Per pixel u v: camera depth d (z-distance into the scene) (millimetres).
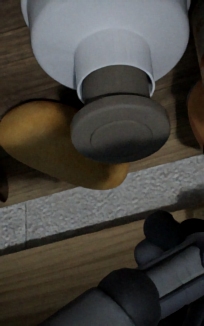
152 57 476
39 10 450
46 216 780
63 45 460
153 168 766
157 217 287
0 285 732
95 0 435
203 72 507
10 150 601
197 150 716
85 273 707
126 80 430
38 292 713
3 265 744
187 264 232
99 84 431
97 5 437
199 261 233
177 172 754
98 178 616
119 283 220
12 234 781
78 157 592
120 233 717
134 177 769
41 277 721
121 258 702
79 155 591
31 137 579
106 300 216
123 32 447
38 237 770
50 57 472
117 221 747
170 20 456
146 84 442
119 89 425
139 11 444
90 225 755
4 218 795
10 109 632
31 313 704
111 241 716
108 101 408
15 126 585
